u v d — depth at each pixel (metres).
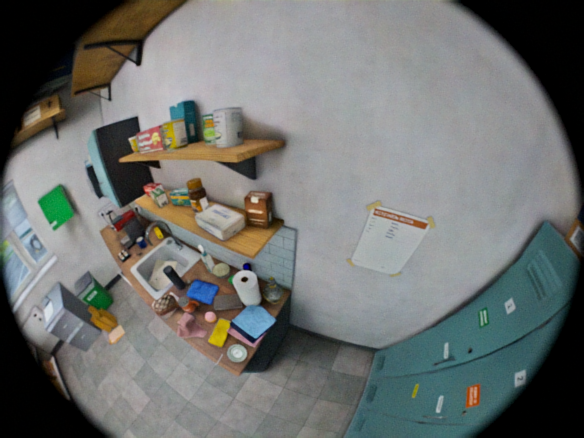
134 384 0.612
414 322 0.735
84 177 0.950
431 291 0.557
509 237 0.263
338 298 0.852
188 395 0.751
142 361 0.883
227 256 1.053
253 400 0.843
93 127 0.810
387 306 0.735
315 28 0.206
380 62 0.224
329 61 0.270
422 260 0.500
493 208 0.272
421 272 0.530
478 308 0.376
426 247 0.466
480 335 0.283
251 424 0.622
